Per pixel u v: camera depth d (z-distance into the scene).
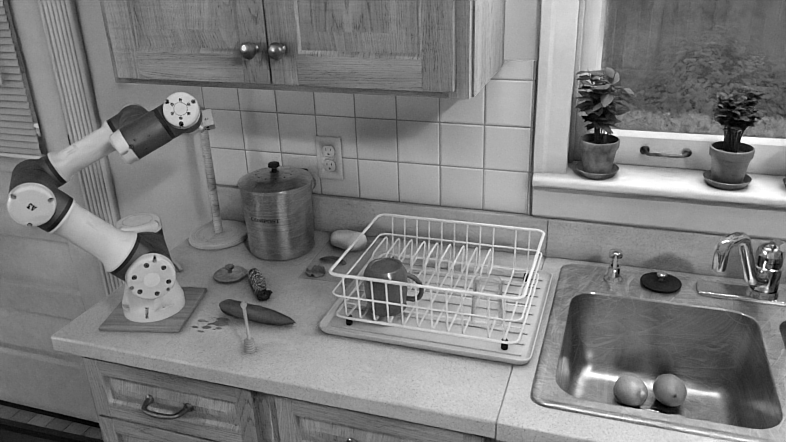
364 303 1.488
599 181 1.530
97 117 1.961
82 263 2.229
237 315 1.437
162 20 1.387
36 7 1.888
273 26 1.312
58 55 1.906
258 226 1.663
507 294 1.502
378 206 1.764
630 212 1.561
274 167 1.668
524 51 1.512
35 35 1.926
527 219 1.646
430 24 1.214
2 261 2.359
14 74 1.980
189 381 1.382
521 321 1.395
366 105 1.679
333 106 1.709
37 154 2.069
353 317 1.432
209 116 1.363
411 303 1.482
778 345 1.300
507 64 1.530
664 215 1.539
